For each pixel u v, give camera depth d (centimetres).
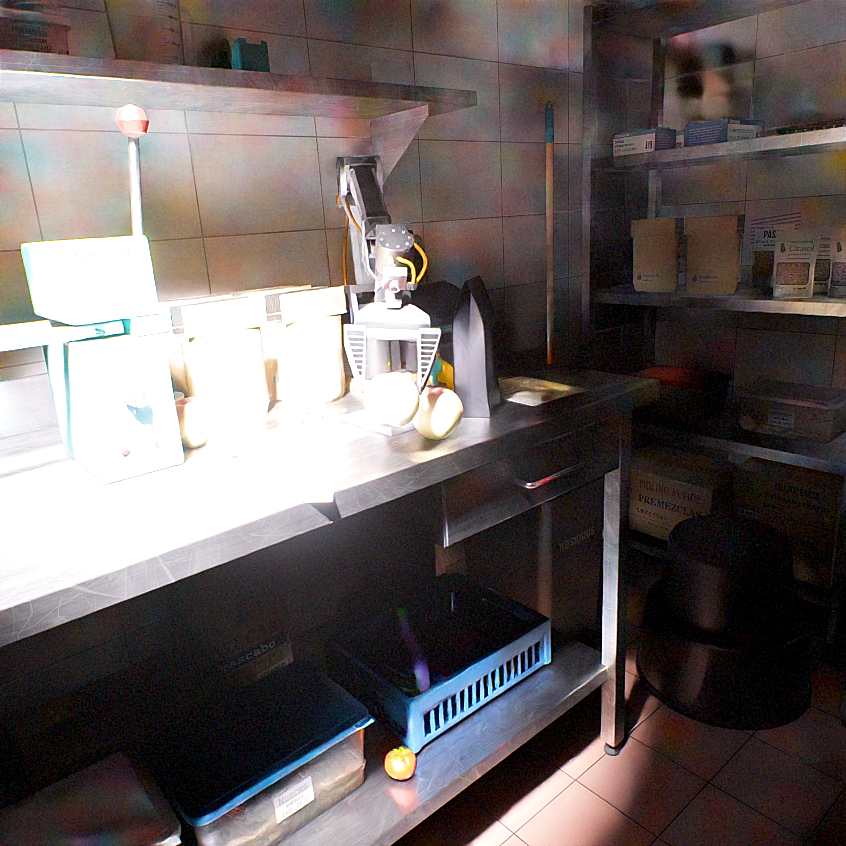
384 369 142.2
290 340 124.1
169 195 136.1
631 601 218.5
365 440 107.8
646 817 141.1
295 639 168.2
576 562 186.8
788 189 205.2
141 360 93.7
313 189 156.2
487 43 181.4
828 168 196.0
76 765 114.0
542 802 146.3
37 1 101.1
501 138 190.6
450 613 172.0
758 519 203.4
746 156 190.0
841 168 193.6
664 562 240.9
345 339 102.7
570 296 222.1
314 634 170.8
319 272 161.0
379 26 159.7
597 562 193.8
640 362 255.3
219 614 136.6
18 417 123.5
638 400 129.4
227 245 145.5
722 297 188.6
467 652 155.8
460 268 189.3
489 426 110.8
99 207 128.4
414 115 149.9
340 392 133.6
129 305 91.4
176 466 99.6
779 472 198.8
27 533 81.3
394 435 109.1
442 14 170.5
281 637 148.1
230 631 138.9
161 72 108.4
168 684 131.3
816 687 175.1
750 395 197.6
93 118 125.1
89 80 103.7
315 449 104.4
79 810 103.0
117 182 129.6
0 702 132.5
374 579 189.1
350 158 132.9
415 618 164.8
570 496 178.4
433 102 143.6
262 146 146.7
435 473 98.5
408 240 106.3
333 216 160.8
